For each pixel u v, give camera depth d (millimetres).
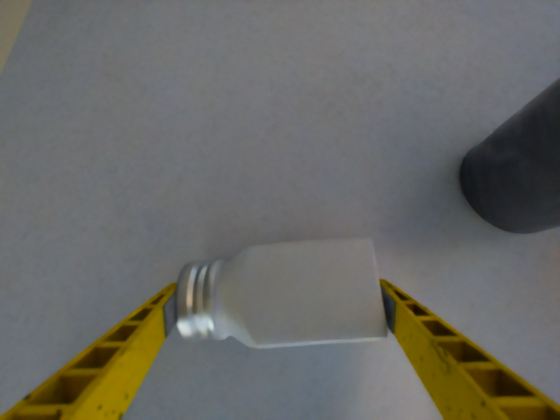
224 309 140
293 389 164
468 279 178
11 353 174
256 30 239
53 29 246
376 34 234
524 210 157
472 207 186
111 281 184
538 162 135
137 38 240
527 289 176
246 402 163
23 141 215
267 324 131
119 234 193
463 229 187
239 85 224
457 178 197
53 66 234
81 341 174
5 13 252
